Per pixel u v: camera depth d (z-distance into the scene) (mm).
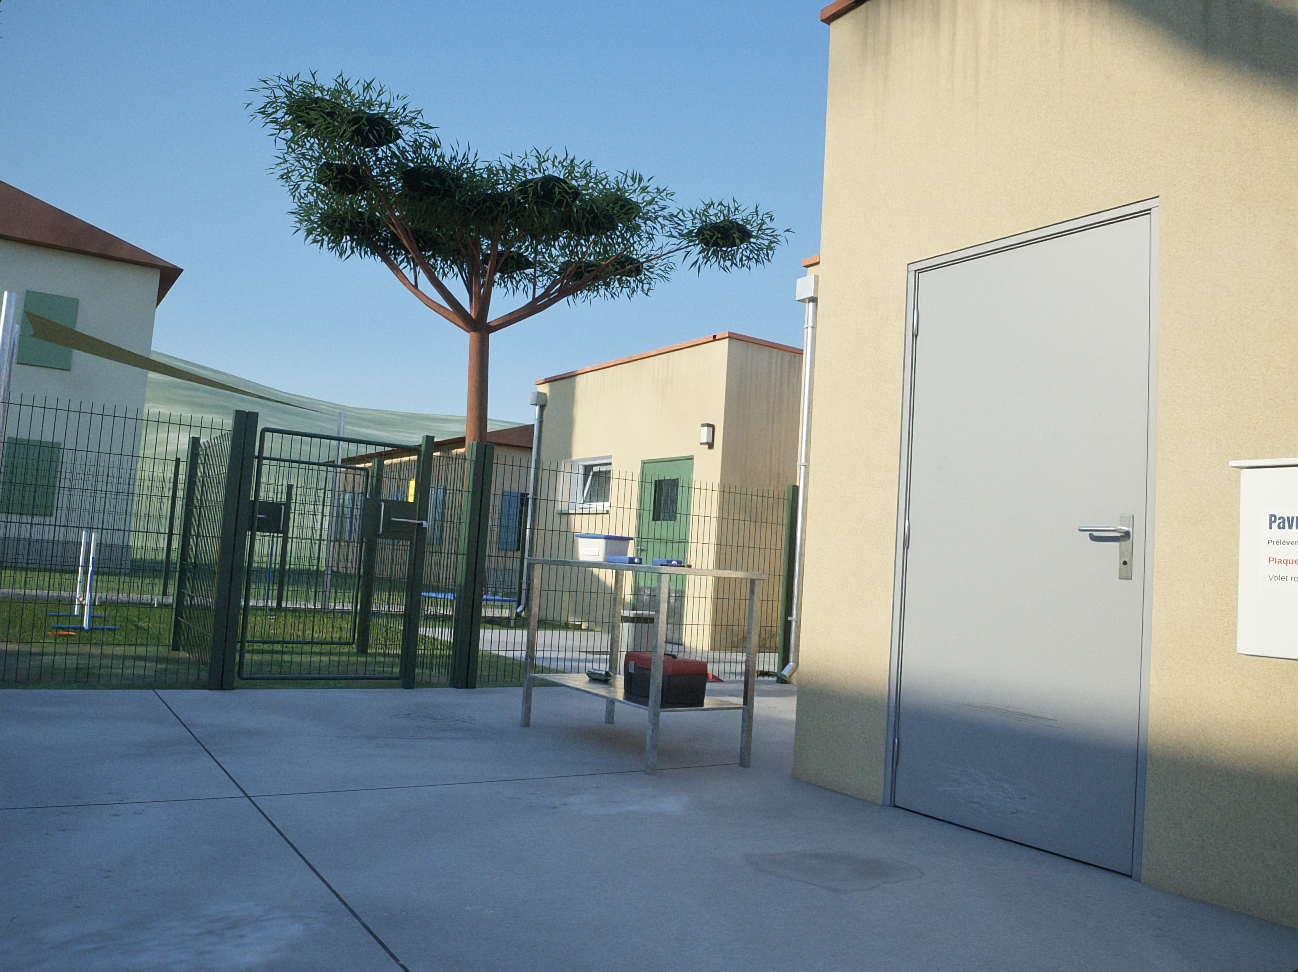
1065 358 3233
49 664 5736
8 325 6774
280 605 12011
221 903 2200
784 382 10947
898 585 3721
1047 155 3337
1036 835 3139
